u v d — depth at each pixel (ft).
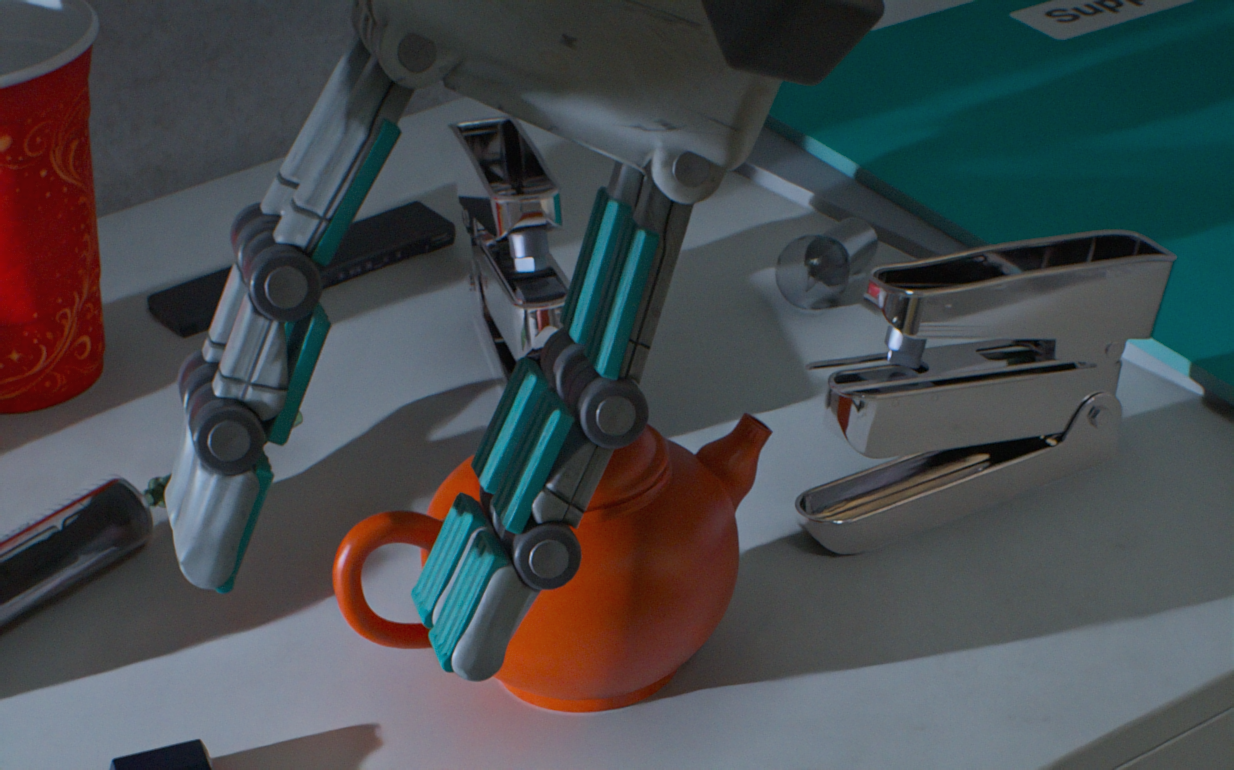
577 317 2.107
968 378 2.644
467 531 2.141
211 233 3.185
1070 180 3.108
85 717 2.444
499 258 2.792
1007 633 2.486
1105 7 3.494
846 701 2.415
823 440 2.763
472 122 2.939
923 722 2.387
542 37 1.916
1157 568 2.559
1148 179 3.103
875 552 2.599
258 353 1.969
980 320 2.539
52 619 2.569
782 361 2.892
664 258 2.003
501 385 2.850
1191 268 2.932
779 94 3.323
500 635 2.079
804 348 2.912
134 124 3.253
